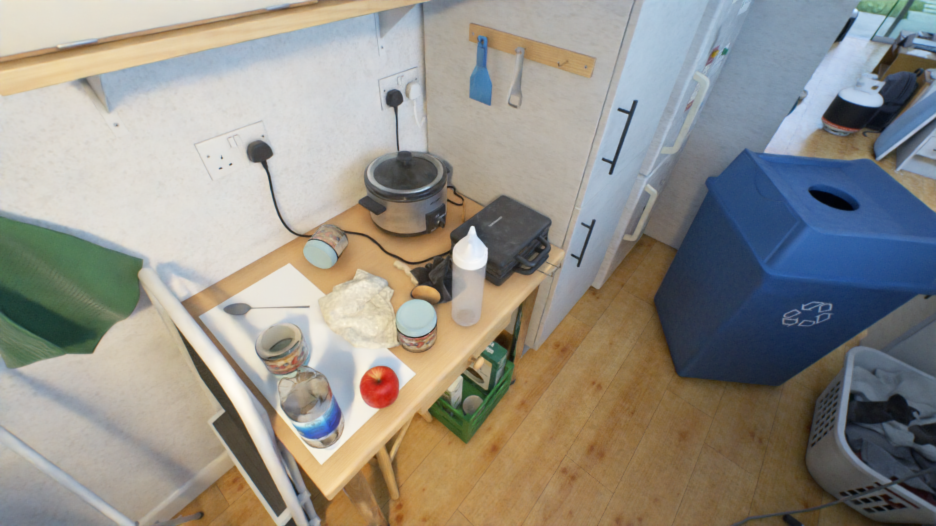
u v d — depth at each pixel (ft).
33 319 2.328
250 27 1.715
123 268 2.427
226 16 1.702
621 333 5.909
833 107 10.760
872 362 4.857
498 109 3.404
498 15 2.938
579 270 4.675
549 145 3.254
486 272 3.215
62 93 1.977
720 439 4.837
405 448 4.623
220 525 4.015
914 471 3.990
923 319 4.500
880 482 3.766
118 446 3.203
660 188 6.132
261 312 2.967
